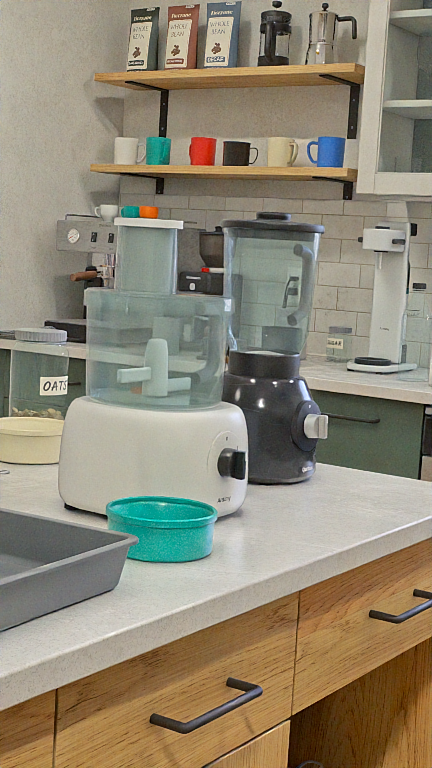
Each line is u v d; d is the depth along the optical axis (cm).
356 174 355.9
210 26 387.1
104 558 109.7
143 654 109.1
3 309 387.1
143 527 123.3
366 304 376.0
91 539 115.8
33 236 394.7
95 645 99.0
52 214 401.1
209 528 126.6
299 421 167.4
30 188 391.0
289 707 133.5
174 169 385.6
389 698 180.3
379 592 149.7
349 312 379.5
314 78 366.3
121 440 138.2
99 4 408.6
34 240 395.4
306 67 356.4
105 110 417.4
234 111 399.8
